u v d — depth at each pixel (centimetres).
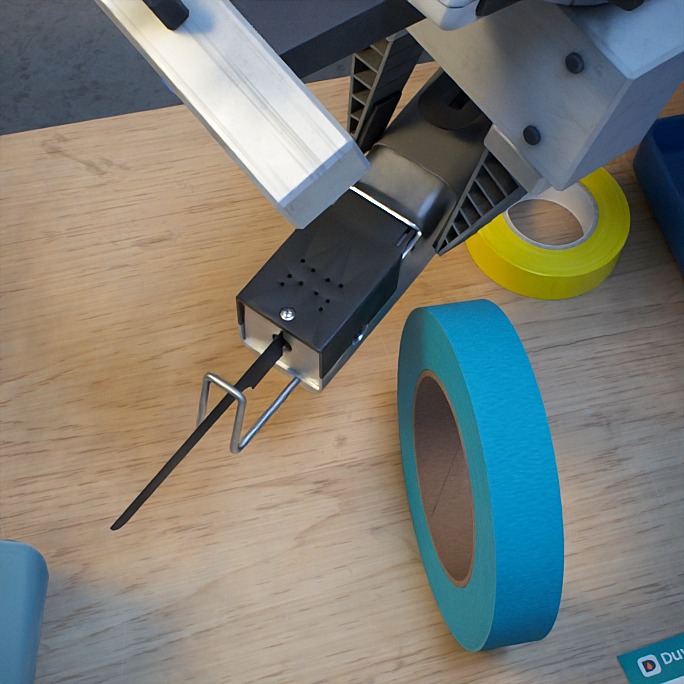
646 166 74.9
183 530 65.4
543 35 48.0
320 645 63.4
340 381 69.7
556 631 64.6
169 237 72.7
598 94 47.5
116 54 78.7
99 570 64.2
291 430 68.2
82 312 70.3
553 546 55.0
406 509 66.8
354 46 43.0
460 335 56.9
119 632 63.0
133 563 64.5
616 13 47.3
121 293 70.9
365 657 63.4
